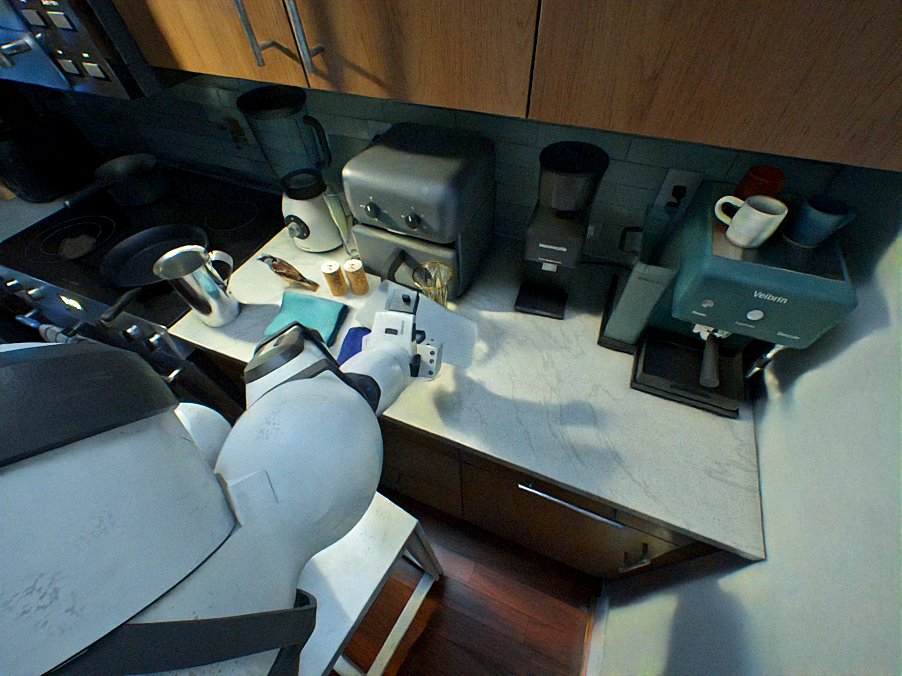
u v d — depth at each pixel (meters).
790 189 0.736
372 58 0.540
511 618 1.263
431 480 1.099
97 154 1.314
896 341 0.469
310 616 0.183
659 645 0.809
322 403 0.223
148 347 0.907
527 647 1.216
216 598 0.149
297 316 0.869
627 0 0.396
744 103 0.423
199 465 0.169
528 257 0.770
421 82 0.539
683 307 0.589
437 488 1.146
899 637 0.367
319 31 0.540
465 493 1.064
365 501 0.218
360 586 0.621
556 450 0.684
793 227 0.547
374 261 0.892
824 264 0.529
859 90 0.382
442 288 0.754
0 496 0.112
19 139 1.130
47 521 0.116
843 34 0.358
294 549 0.195
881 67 0.365
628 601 1.046
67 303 1.016
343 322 0.886
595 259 1.008
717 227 0.587
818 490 0.517
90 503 0.125
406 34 0.500
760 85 0.407
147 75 0.710
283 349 0.352
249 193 1.242
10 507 0.113
